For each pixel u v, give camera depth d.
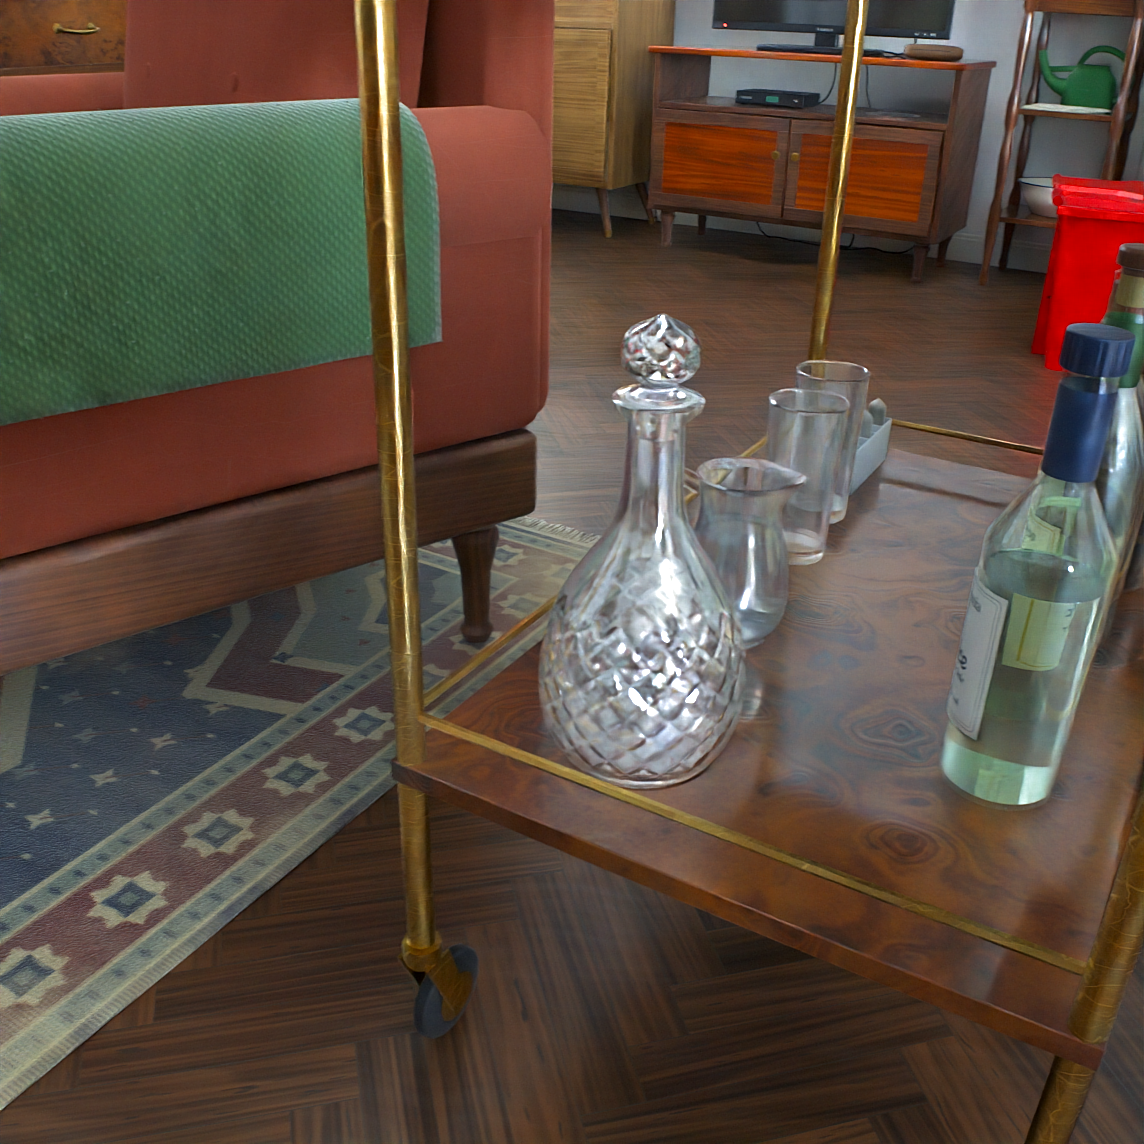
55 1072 0.804
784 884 0.618
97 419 0.916
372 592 1.463
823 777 0.705
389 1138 0.767
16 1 2.212
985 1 3.238
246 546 1.048
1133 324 0.653
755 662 0.826
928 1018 0.870
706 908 0.617
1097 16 3.107
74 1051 0.821
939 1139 0.774
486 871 1.010
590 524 1.683
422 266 1.015
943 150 3.033
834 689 0.796
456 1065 0.823
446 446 1.172
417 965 0.779
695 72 3.555
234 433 0.999
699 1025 0.861
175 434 0.964
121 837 1.027
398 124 0.538
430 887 0.758
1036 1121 0.562
